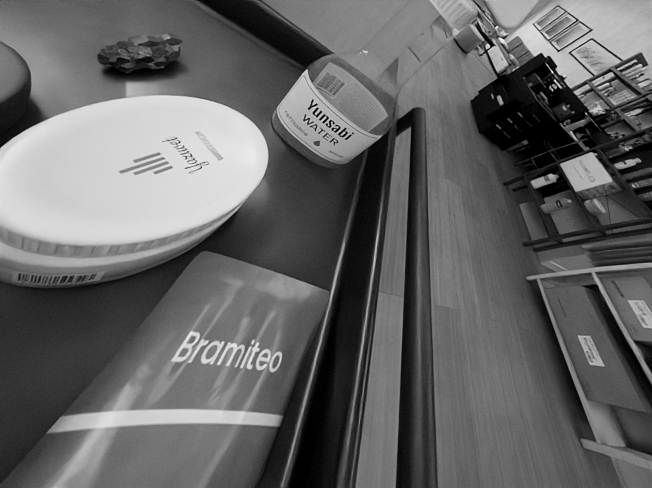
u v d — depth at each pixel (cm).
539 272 199.6
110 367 10.7
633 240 165.5
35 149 9.0
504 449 104.6
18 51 14.3
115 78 15.7
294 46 25.0
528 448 112.5
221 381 11.4
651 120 350.5
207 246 14.1
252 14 22.9
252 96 20.8
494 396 112.3
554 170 359.8
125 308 11.8
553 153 293.3
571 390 150.6
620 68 421.6
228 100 19.3
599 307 158.4
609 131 378.6
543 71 296.4
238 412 11.2
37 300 11.0
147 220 9.4
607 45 463.9
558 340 154.0
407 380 11.8
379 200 19.7
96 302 11.5
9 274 10.0
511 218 218.4
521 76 281.8
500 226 196.4
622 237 182.7
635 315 140.6
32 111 13.3
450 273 130.5
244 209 16.1
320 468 11.8
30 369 10.4
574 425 138.3
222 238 14.7
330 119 17.6
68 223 8.5
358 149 19.8
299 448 13.0
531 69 276.7
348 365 13.2
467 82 372.1
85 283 11.1
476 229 170.1
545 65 290.5
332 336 15.2
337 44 72.2
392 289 102.8
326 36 70.5
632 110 362.8
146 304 12.1
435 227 141.6
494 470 98.4
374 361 85.8
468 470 92.1
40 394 10.3
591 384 141.1
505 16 12.9
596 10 530.8
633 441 146.7
